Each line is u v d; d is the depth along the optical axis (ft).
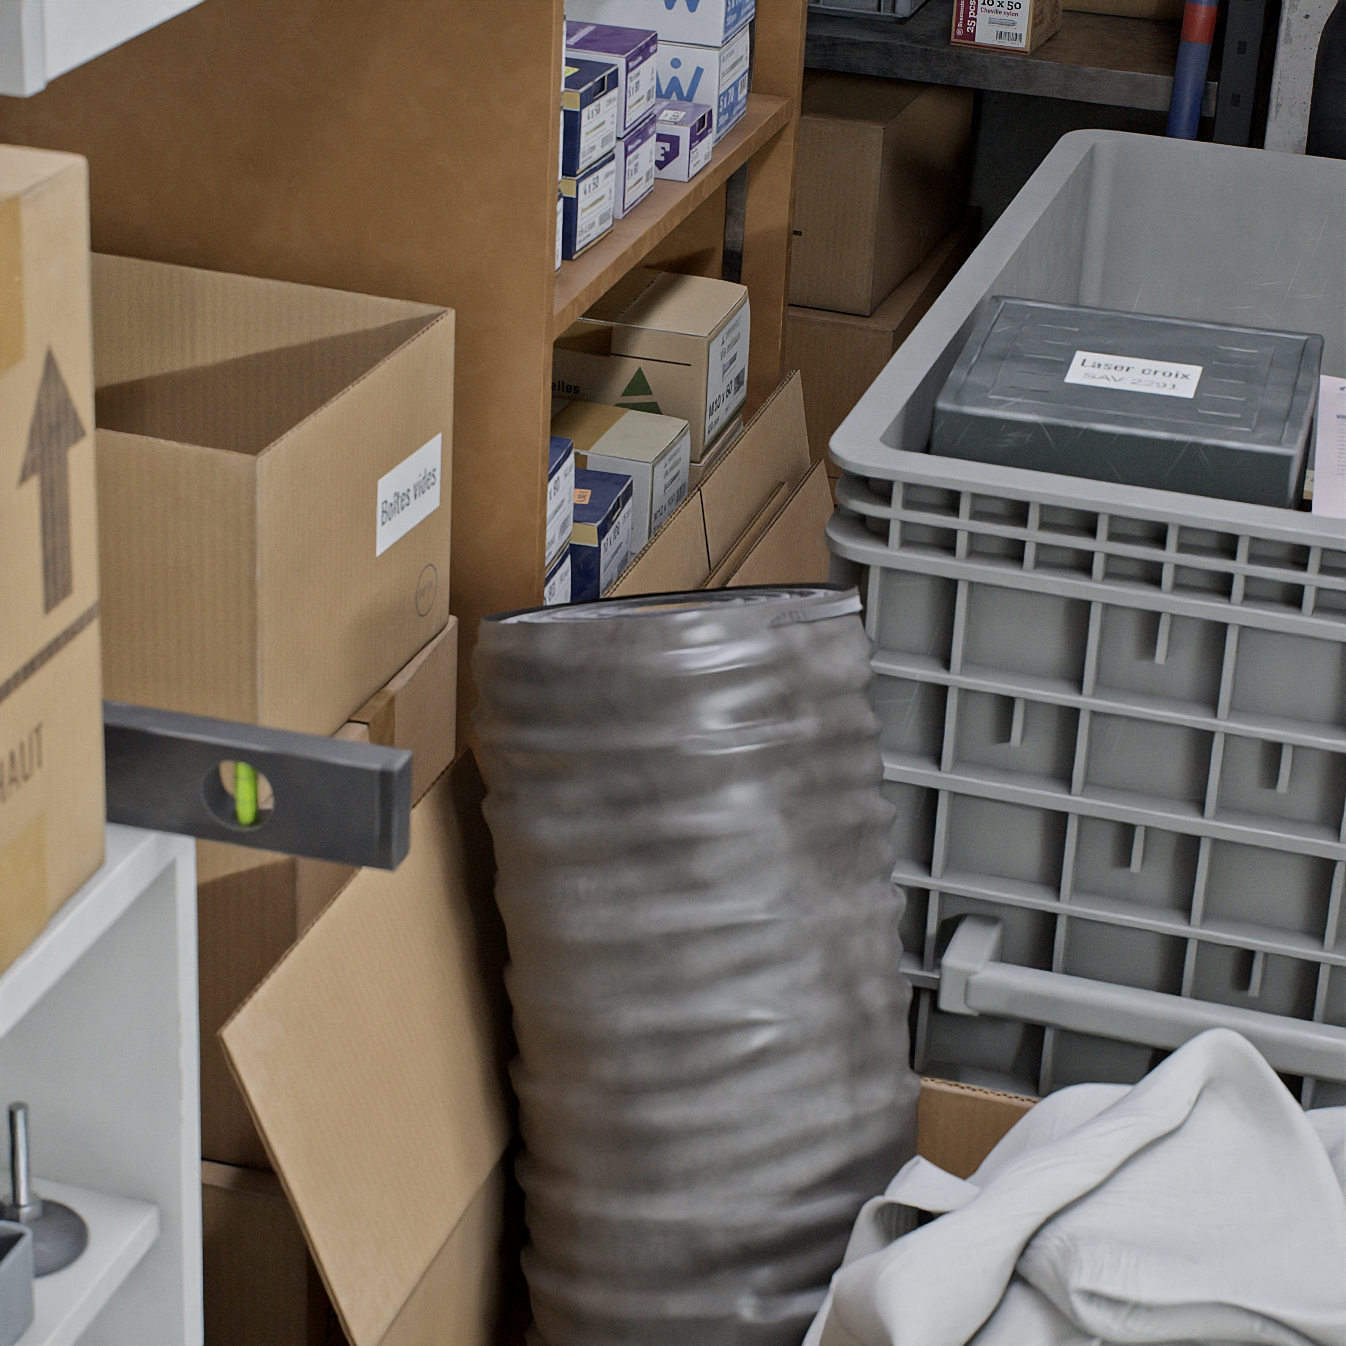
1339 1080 6.593
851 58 10.531
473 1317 6.532
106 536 6.298
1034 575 6.524
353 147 7.023
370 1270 5.948
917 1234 5.692
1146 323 7.281
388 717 6.909
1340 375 8.802
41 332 4.338
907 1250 5.671
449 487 7.095
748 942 6.067
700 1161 6.095
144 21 5.121
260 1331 6.895
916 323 11.377
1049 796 6.702
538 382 7.113
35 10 4.770
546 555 7.505
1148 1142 6.022
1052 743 6.738
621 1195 6.167
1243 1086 6.079
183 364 7.197
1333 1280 5.652
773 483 9.054
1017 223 8.016
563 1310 6.282
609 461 8.261
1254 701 6.572
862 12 10.662
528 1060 6.338
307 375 7.108
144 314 7.181
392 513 6.799
